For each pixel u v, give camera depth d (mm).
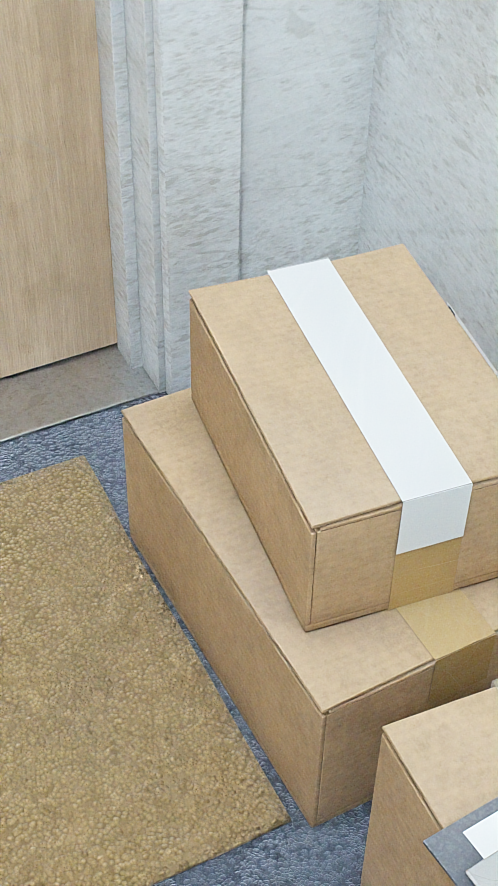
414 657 950
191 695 1098
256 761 1058
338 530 895
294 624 968
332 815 1027
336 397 963
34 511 1226
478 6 1025
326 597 941
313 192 1258
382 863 931
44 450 1284
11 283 1270
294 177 1236
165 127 1121
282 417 949
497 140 1057
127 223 1237
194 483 1057
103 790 1039
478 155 1087
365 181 1273
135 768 1052
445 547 948
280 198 1245
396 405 958
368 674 940
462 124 1094
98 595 1164
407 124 1172
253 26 1114
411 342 1004
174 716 1084
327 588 934
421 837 846
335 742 957
